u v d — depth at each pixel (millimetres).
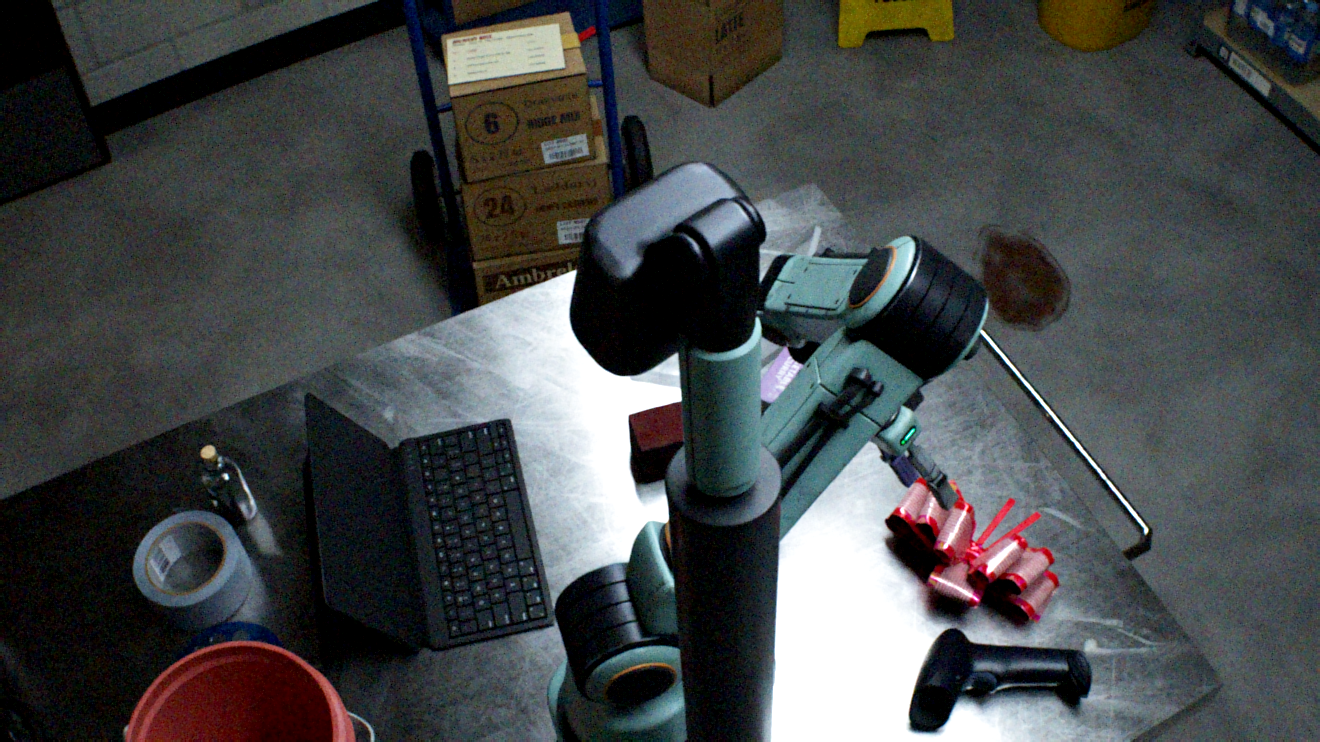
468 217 2445
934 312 722
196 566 1279
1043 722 1120
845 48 3232
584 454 1341
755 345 521
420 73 2487
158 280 2857
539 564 1256
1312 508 2286
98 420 2604
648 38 3095
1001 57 3186
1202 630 2148
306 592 1254
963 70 3156
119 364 2700
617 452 1341
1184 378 2503
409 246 2865
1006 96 3085
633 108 3121
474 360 1431
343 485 1242
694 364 523
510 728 1152
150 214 3005
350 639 1218
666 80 3151
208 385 2645
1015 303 2653
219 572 1219
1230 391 2475
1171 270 2691
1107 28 3130
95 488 1349
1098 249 2741
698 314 509
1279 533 2258
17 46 2803
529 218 2466
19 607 1255
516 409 1384
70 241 2969
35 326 2794
